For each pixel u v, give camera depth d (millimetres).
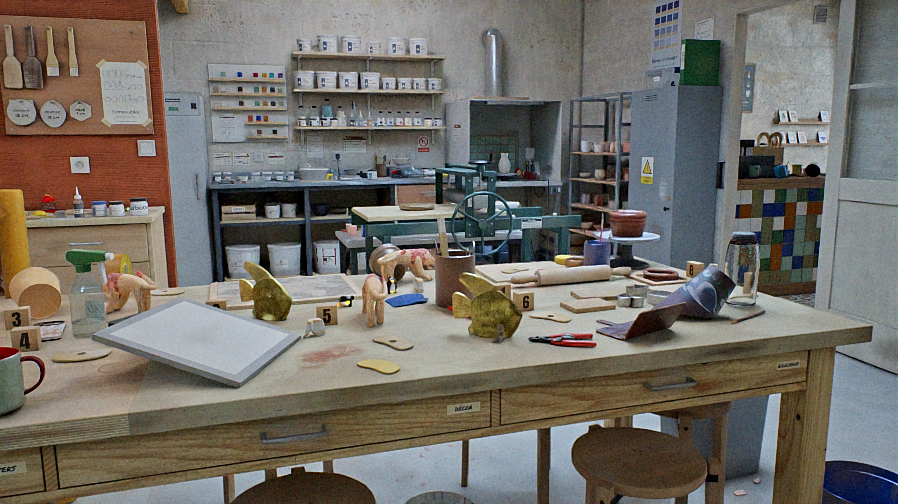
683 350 1393
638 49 5631
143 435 1133
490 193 3370
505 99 5717
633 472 1505
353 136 6010
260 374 1250
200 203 5239
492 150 6328
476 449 2605
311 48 5780
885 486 1916
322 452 1235
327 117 5808
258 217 5485
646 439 1670
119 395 1153
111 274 1708
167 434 1145
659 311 1432
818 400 1587
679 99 4574
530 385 1347
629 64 5773
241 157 5743
